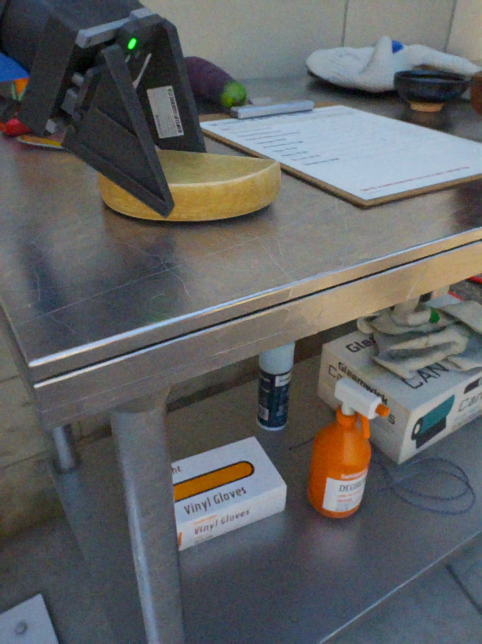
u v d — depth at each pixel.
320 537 0.862
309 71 0.839
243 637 0.730
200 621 0.747
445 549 0.847
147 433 0.361
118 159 0.327
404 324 1.078
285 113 0.632
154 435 0.365
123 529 0.870
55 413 0.244
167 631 0.505
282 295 0.286
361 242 0.333
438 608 1.016
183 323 0.259
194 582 0.795
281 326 0.298
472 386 1.011
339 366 1.053
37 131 0.318
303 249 0.323
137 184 0.330
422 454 1.016
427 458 1.006
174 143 0.390
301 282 0.291
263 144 0.515
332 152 0.494
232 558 0.829
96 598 1.024
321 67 0.809
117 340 0.243
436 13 1.063
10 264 0.301
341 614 0.758
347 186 0.413
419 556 0.836
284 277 0.292
